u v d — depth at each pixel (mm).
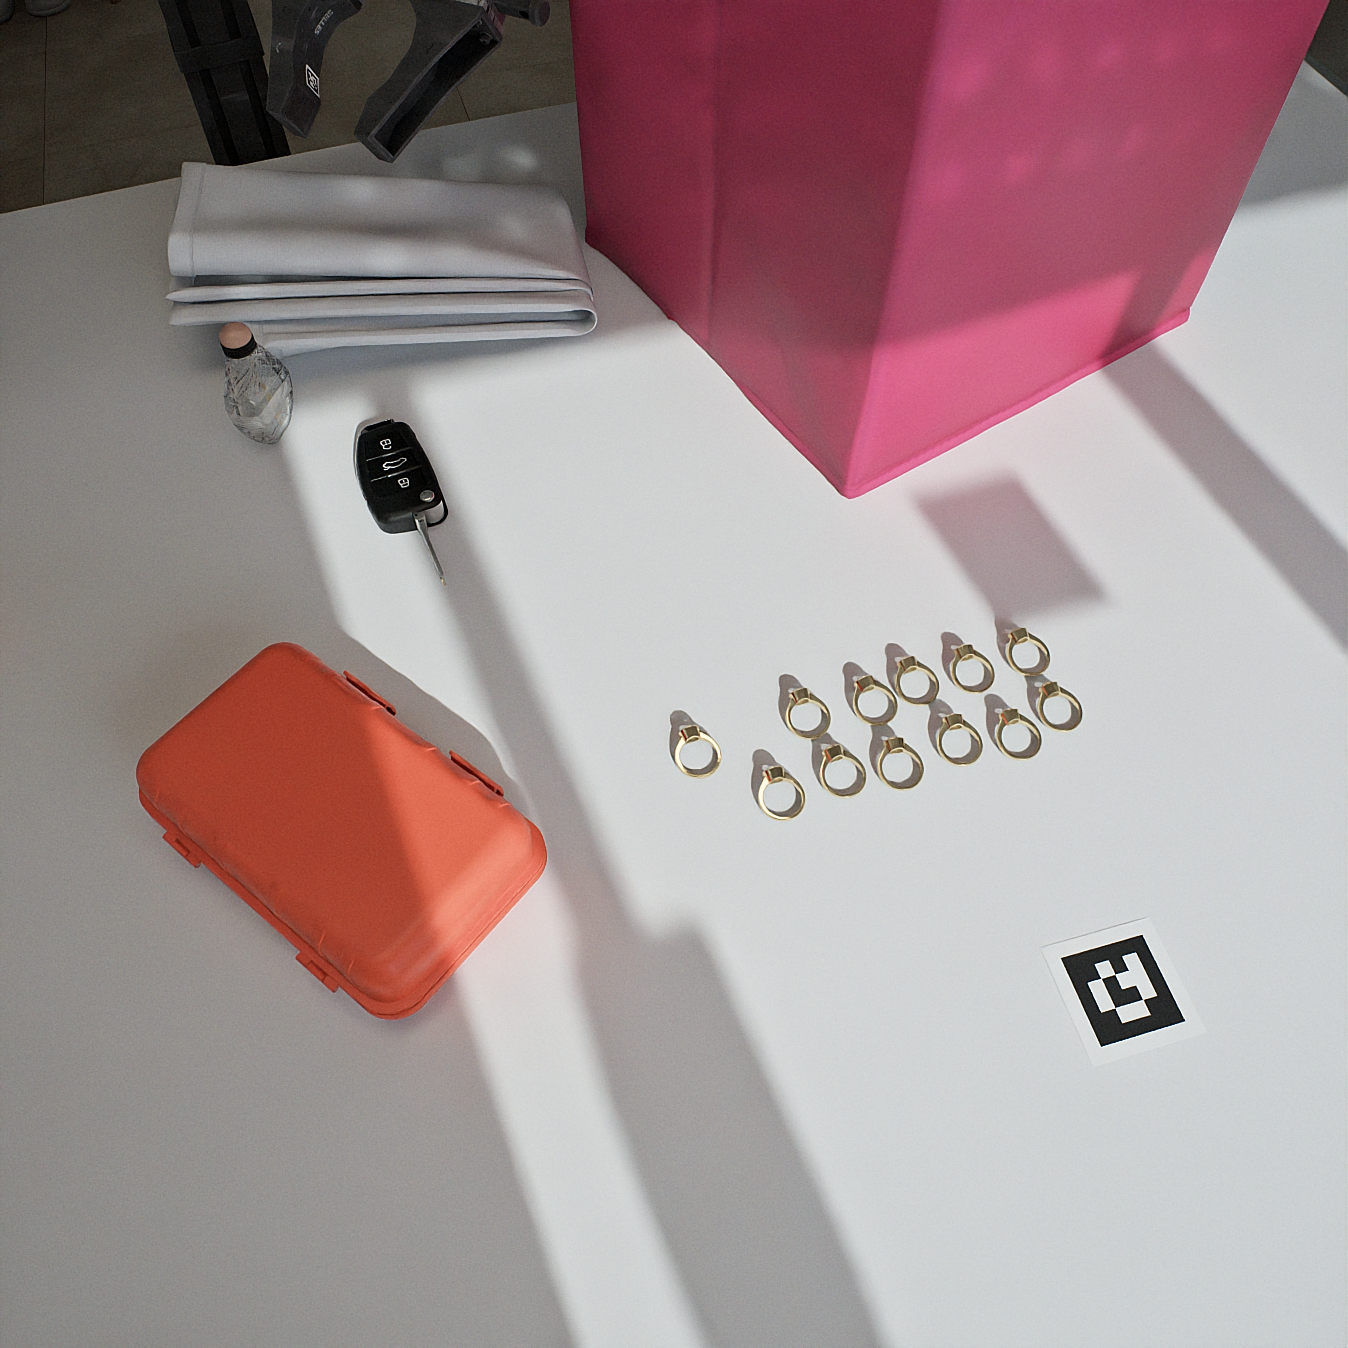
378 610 562
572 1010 454
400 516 578
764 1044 446
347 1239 407
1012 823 499
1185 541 587
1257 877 485
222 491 605
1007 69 421
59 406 641
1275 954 466
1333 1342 388
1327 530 591
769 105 493
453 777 460
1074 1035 448
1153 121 506
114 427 631
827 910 477
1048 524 593
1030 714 529
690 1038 448
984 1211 413
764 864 488
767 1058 443
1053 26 418
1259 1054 443
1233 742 521
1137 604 564
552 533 589
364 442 608
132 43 2326
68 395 646
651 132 582
